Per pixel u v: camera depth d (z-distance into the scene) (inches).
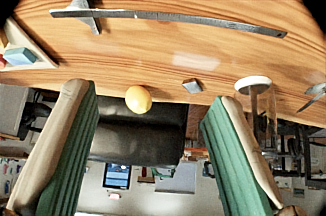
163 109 24.18
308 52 8.22
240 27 7.29
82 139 2.31
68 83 2.50
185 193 242.94
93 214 208.15
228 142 2.64
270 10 6.30
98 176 227.77
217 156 2.94
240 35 8.10
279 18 6.59
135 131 23.51
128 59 11.34
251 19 7.00
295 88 12.47
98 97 23.66
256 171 2.14
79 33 9.01
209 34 8.35
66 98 2.32
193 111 116.97
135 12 6.83
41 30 8.72
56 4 6.95
